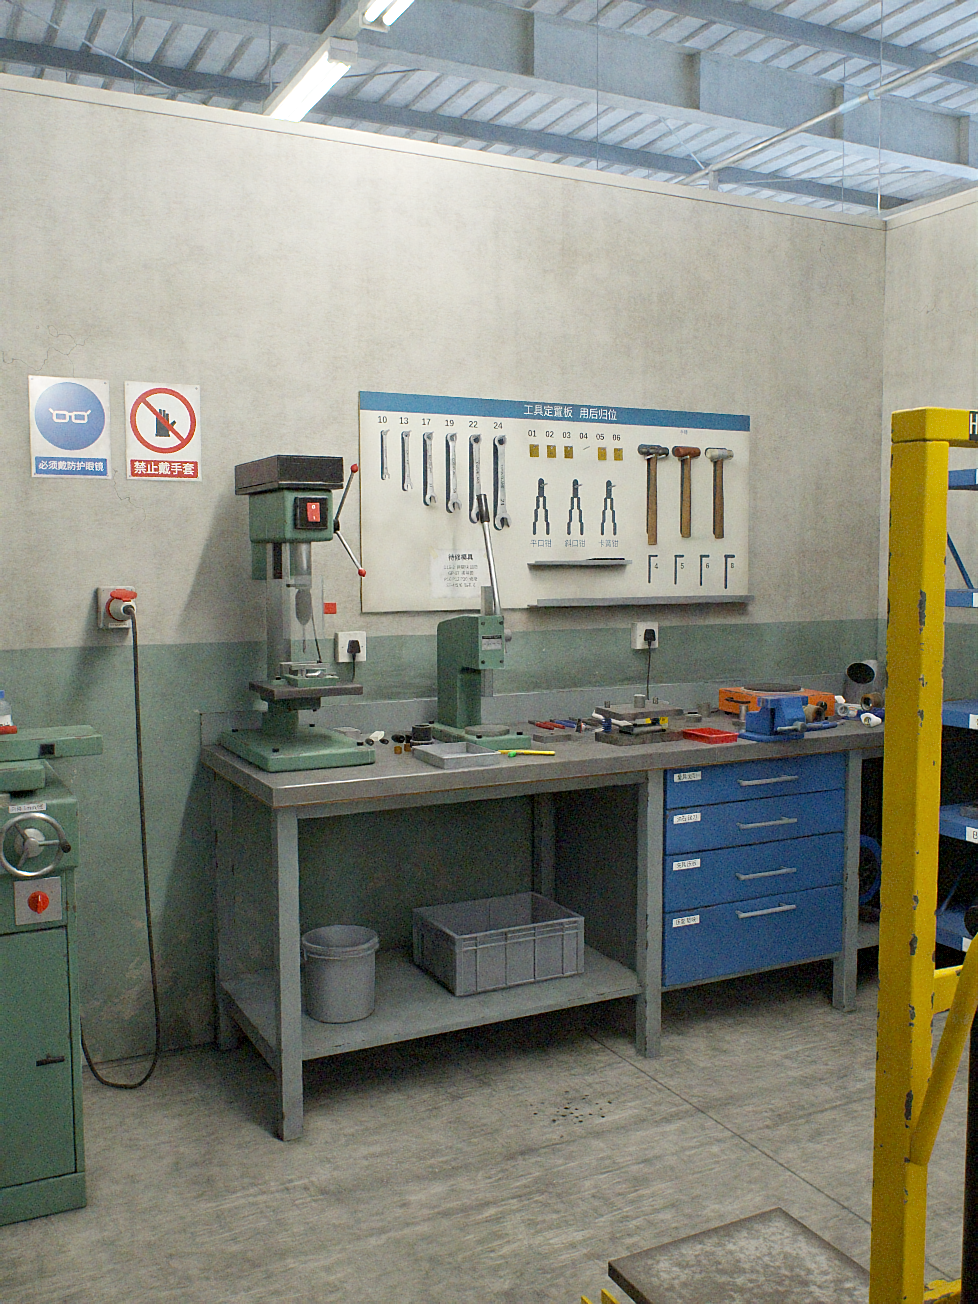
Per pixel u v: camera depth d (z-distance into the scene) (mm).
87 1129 2897
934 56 8644
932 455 1441
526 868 3853
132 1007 3311
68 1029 2503
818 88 8773
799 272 4186
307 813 2817
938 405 4173
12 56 8337
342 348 3452
